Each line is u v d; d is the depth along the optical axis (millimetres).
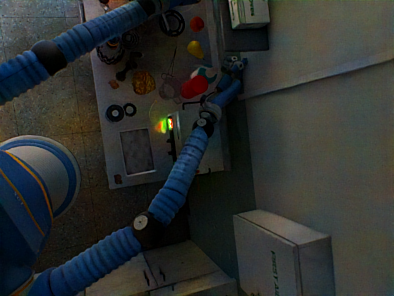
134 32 1493
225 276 1808
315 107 974
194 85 1359
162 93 1473
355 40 802
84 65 2251
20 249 965
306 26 962
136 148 1521
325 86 922
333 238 979
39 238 1108
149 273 1961
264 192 1340
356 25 793
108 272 971
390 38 713
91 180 2299
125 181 1515
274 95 1172
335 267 988
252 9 1054
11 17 2090
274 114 1189
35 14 2135
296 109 1062
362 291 896
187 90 1424
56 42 986
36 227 1146
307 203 1076
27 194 1211
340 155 904
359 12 779
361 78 801
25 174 1298
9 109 2108
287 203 1189
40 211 1275
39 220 1224
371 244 843
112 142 1487
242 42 1118
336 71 858
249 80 1329
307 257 957
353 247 905
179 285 1766
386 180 773
